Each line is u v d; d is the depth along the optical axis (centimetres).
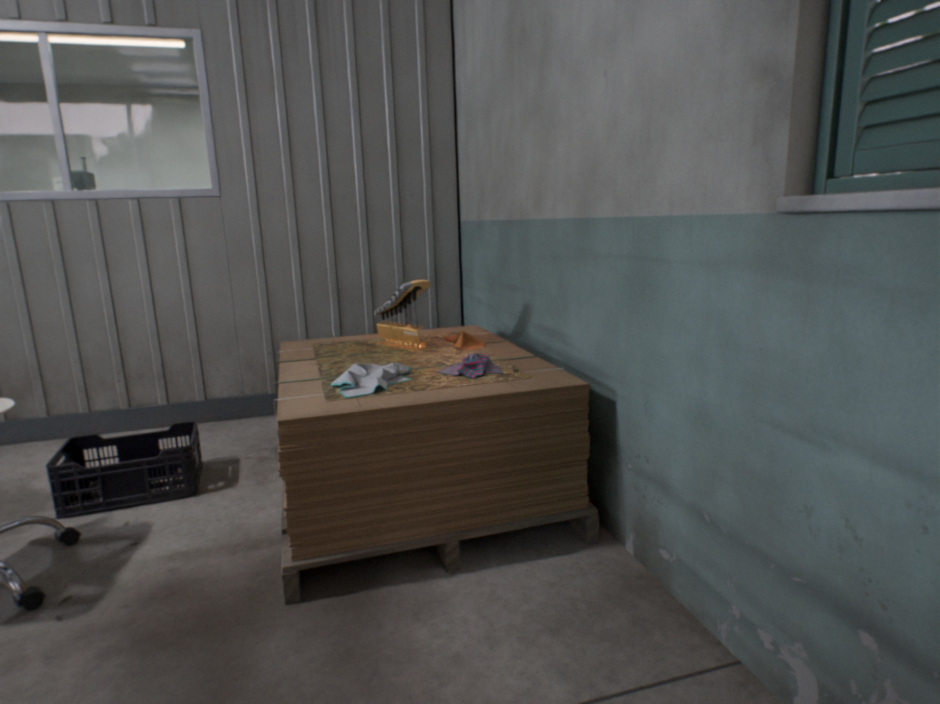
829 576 114.2
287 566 166.6
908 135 100.8
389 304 241.1
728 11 126.5
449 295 352.6
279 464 162.9
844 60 110.7
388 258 338.5
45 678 143.6
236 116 303.3
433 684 137.7
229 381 328.1
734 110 127.4
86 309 302.0
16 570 190.2
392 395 179.4
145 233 302.5
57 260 293.7
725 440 139.7
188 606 169.1
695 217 143.0
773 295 121.5
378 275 338.8
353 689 137.0
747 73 122.9
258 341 328.0
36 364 300.2
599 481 204.4
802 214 112.8
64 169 288.3
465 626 156.9
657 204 157.5
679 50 143.2
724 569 144.2
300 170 316.6
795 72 111.9
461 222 345.1
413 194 335.2
